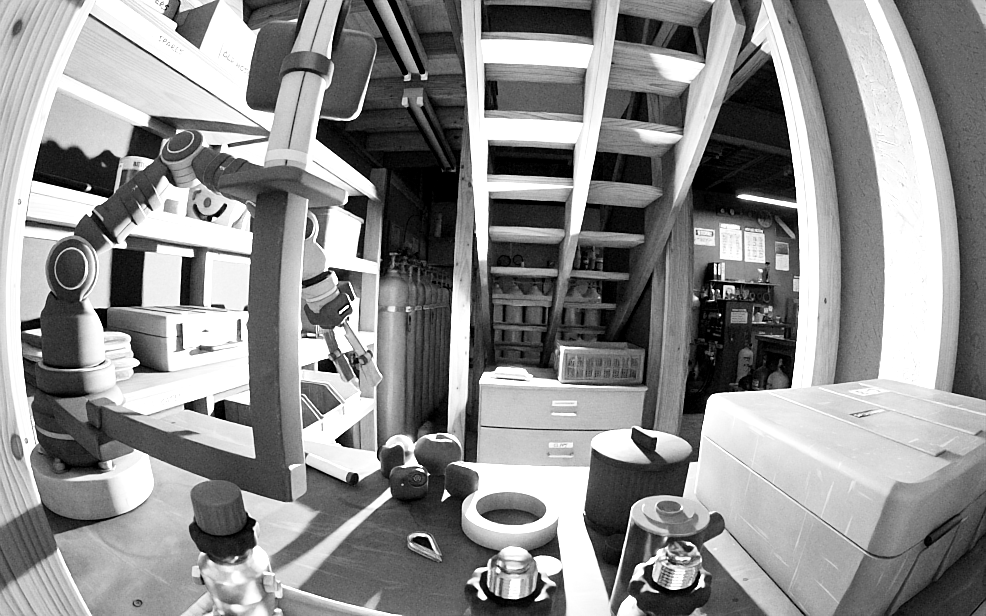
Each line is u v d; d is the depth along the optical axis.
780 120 3.199
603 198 1.809
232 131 1.075
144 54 0.532
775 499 0.259
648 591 0.135
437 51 1.569
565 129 1.458
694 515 0.229
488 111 1.404
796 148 0.764
